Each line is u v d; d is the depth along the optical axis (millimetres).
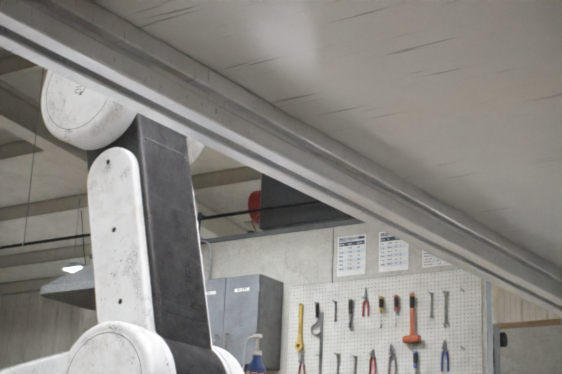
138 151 1510
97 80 971
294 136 1170
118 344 1374
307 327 7726
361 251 7674
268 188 8396
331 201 1279
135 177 1488
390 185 1319
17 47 908
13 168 12970
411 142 1229
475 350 7026
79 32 915
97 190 1517
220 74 1070
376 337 7421
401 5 921
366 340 7455
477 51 1000
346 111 1149
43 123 11062
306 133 1182
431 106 1128
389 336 7372
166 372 1356
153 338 1379
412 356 7245
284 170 1193
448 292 7233
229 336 7691
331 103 1130
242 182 12437
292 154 1154
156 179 1513
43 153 12124
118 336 1378
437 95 1100
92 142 1533
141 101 1015
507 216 1484
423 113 1146
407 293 7388
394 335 7355
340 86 1087
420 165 1301
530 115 1141
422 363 7194
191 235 1536
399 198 1357
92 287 7920
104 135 1523
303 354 7684
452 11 928
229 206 13530
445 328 7176
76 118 1529
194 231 1545
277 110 1142
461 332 7110
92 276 8015
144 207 1476
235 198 13277
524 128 1176
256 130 1106
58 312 17051
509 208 1449
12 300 17609
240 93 1092
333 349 7570
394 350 7325
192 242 1532
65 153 11203
